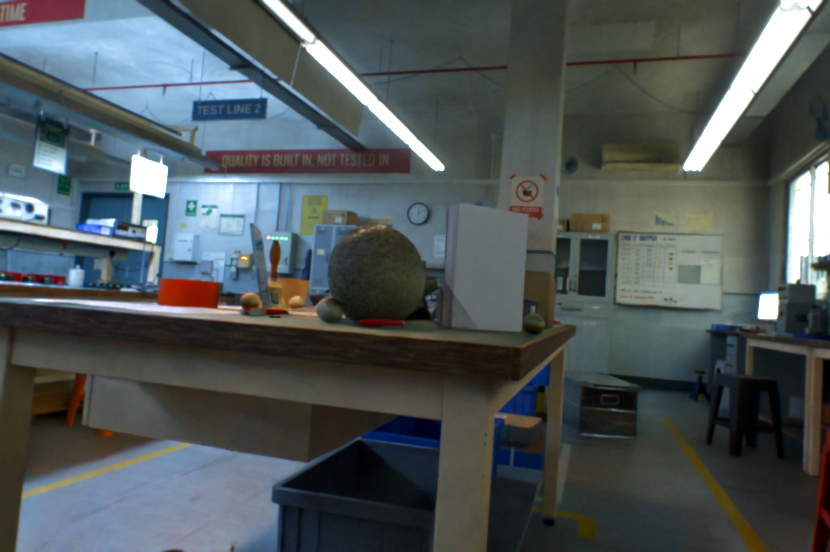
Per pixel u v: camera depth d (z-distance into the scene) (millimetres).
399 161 8256
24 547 1711
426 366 606
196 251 9089
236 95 7807
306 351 647
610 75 6315
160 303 1062
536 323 949
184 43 6273
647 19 5092
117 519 1962
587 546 2018
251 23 3699
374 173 8359
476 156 7939
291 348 653
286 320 812
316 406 904
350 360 631
